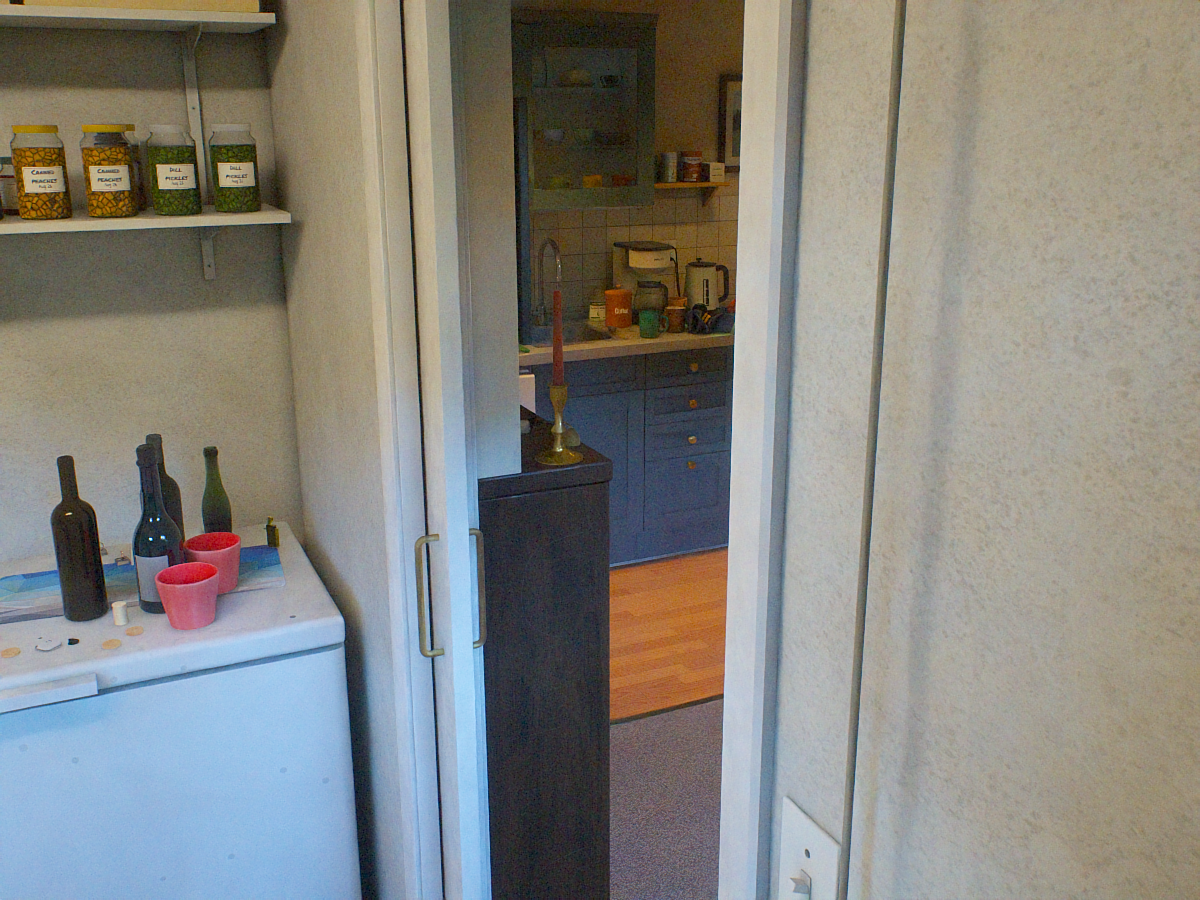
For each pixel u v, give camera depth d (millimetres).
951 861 693
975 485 635
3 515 2468
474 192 1851
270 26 2374
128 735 2016
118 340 2477
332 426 2285
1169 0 492
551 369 4186
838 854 797
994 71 586
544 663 2132
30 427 2447
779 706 853
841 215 715
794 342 778
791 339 781
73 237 2391
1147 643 542
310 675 2132
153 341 2507
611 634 3990
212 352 2565
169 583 2107
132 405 2522
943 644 675
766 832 886
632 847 2835
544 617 2107
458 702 1856
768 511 811
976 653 650
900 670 715
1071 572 579
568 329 4641
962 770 674
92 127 2118
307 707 2146
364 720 2345
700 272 4755
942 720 685
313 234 2228
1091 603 570
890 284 680
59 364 2440
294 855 2211
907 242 662
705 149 4850
